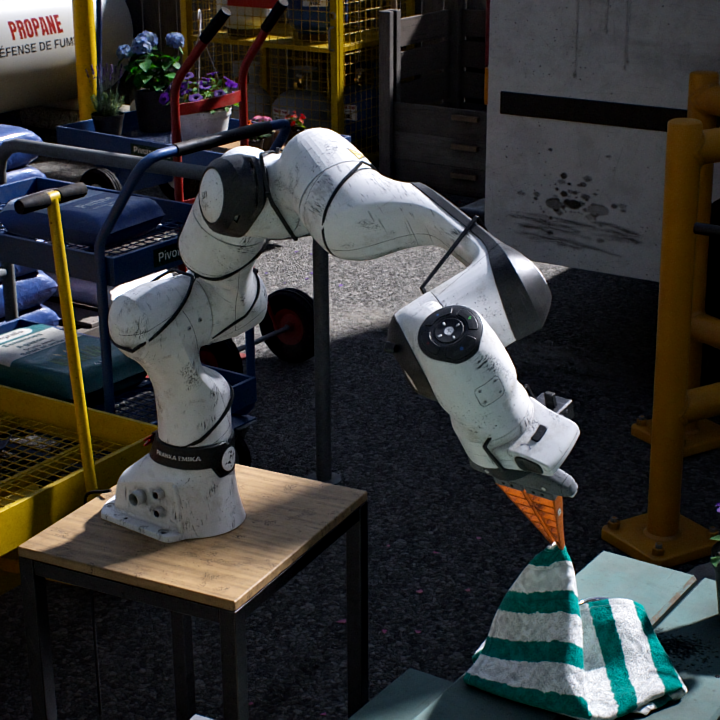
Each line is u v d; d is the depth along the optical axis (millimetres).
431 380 1562
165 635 3394
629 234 4582
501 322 1620
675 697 1784
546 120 4631
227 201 1868
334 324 5480
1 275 4637
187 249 2078
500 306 1616
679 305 3555
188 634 2661
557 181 4669
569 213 4677
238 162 1876
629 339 5301
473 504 4033
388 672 3241
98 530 2279
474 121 7149
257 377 4963
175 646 2665
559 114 4594
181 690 2691
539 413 1618
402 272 6104
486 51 4680
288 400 4765
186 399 2192
